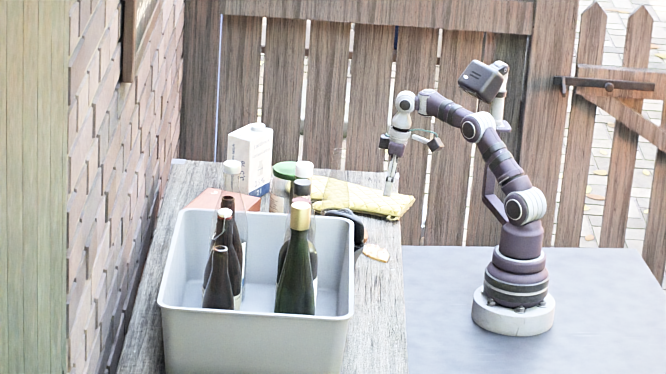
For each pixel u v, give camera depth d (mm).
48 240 2485
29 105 2242
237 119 4827
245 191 3987
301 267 3149
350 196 4008
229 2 4662
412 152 4860
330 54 4756
